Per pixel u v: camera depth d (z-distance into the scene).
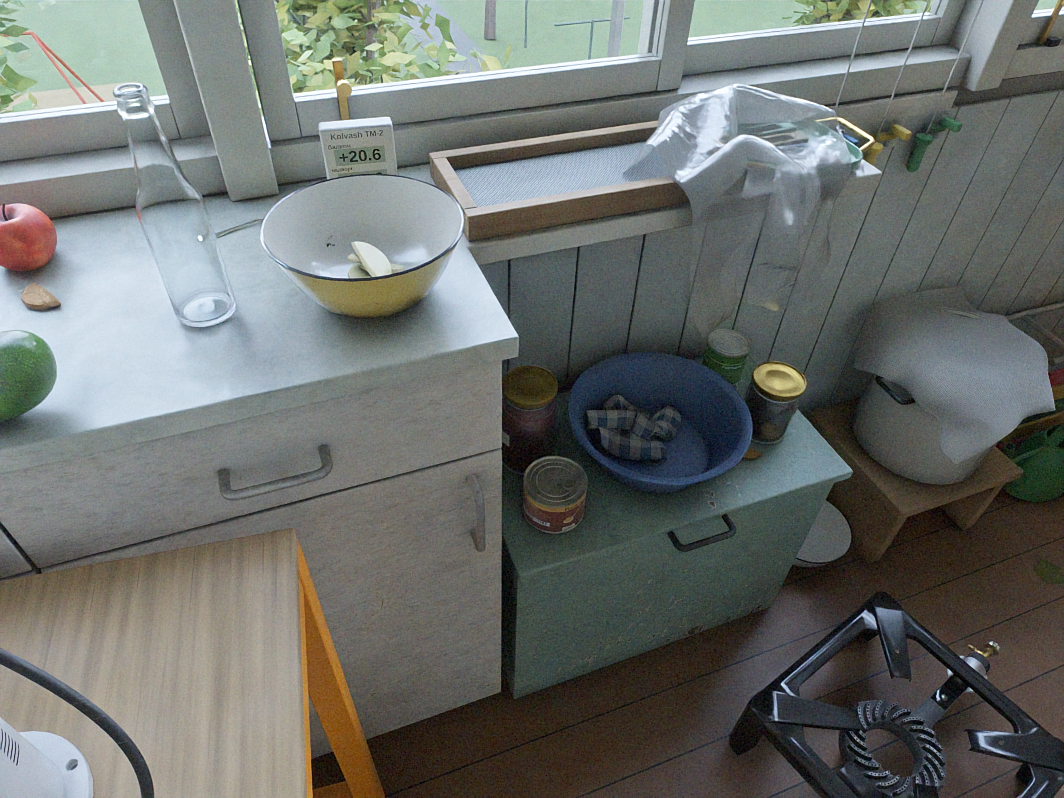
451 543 0.953
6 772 0.460
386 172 0.877
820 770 1.182
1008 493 1.825
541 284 1.198
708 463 1.230
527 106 1.006
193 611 0.645
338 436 0.751
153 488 0.709
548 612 1.224
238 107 0.834
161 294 0.768
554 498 1.091
